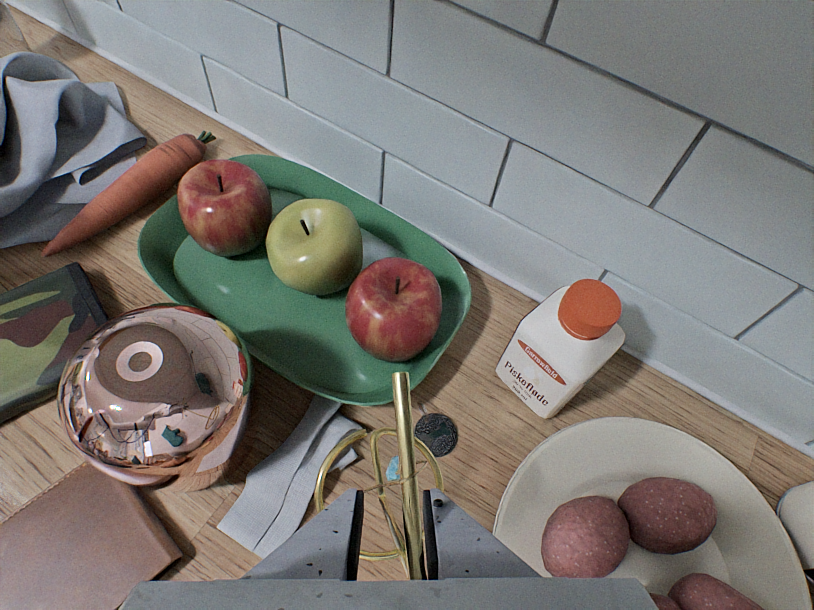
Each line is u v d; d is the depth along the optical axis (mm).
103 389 268
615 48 275
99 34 544
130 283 426
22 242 429
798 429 398
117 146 475
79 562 310
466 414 398
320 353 405
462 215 436
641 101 287
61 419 278
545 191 370
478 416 398
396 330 355
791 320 334
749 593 344
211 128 524
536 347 350
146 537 321
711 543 362
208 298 420
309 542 123
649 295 387
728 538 361
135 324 289
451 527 131
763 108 256
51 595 300
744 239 312
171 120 525
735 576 351
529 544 344
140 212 463
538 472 363
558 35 287
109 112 498
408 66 357
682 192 313
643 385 425
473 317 442
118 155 488
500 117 346
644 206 337
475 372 416
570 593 86
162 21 470
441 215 451
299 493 342
